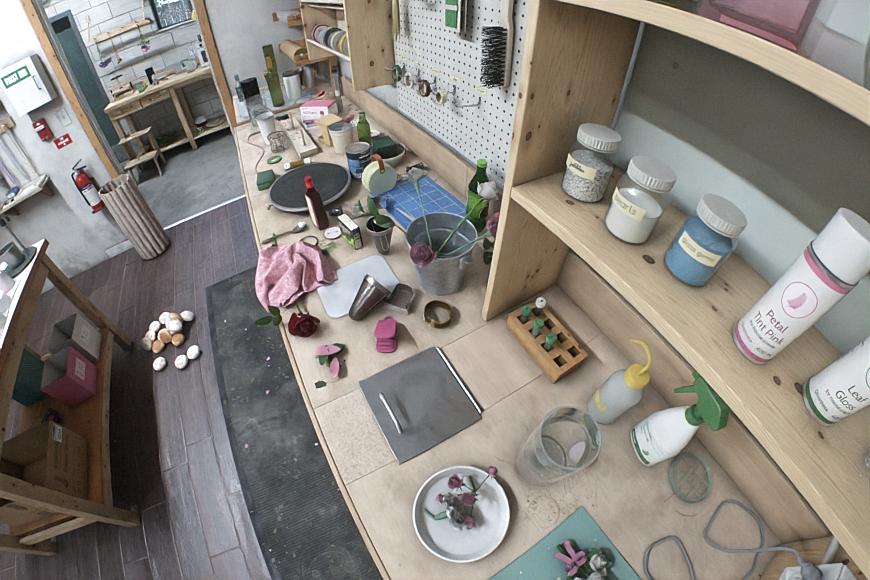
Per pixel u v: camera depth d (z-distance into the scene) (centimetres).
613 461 57.0
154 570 96.9
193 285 205.8
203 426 144.5
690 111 39.9
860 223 17.6
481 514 51.9
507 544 48.7
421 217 81.0
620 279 38.5
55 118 141.2
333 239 98.2
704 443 56.3
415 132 123.0
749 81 30.2
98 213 200.0
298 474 133.1
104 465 106.9
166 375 161.4
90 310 140.5
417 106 111.0
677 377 59.4
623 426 61.4
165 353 170.6
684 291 37.0
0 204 142.4
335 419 63.8
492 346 74.8
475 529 50.2
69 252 200.1
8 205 138.1
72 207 183.3
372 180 106.7
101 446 110.1
